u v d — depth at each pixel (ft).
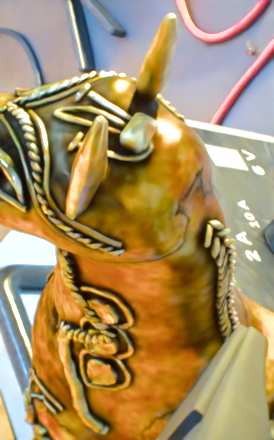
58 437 0.477
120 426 0.457
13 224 0.342
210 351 0.414
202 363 0.418
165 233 0.323
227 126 1.935
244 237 1.444
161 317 0.379
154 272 0.346
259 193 1.577
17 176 0.332
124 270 0.351
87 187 0.291
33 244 1.612
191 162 0.325
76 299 0.388
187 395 0.356
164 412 0.440
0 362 1.663
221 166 1.558
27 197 0.333
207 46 1.997
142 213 0.315
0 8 2.642
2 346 1.662
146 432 0.453
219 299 0.379
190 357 0.410
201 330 0.396
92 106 0.328
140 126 0.310
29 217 0.335
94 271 0.365
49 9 2.458
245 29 1.916
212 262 0.351
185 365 0.414
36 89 0.356
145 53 2.150
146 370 0.417
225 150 1.605
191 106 2.021
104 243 0.324
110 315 0.383
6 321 1.386
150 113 0.329
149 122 0.312
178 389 0.429
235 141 1.657
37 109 0.341
